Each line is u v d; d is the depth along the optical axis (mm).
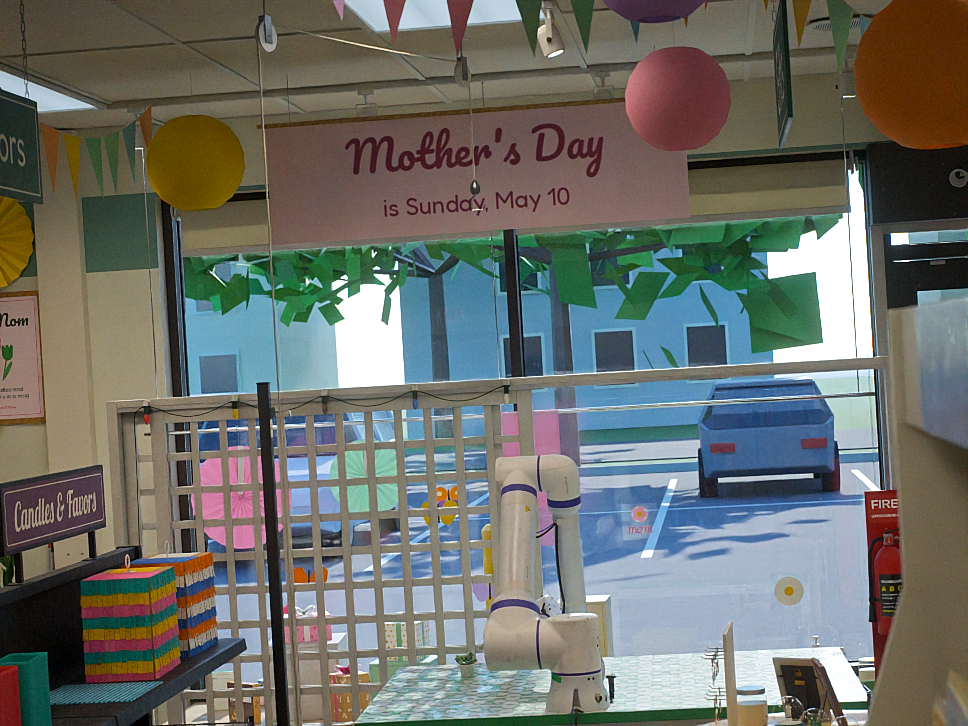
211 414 7540
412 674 7137
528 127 7128
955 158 7932
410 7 5973
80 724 4324
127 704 4555
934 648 1547
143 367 8486
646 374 7337
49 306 8460
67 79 7109
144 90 7490
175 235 8601
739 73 7994
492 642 6242
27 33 6133
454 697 6594
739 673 6737
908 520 1549
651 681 6680
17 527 4754
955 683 1344
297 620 7519
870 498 7233
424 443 7456
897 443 1550
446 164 7164
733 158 8279
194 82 7363
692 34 6929
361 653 7492
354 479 7489
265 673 7529
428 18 6181
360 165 7201
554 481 6561
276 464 7795
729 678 5381
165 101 7705
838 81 8132
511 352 8400
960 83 4813
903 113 4884
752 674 6701
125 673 4910
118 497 7577
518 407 7403
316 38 6544
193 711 8334
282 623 5640
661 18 3855
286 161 7232
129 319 8491
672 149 5791
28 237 8527
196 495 7554
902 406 1549
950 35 4810
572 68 7523
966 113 4850
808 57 7661
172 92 7586
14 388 8545
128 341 8492
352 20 6199
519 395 7402
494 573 7423
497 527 7420
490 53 7088
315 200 7221
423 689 6793
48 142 6076
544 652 6215
